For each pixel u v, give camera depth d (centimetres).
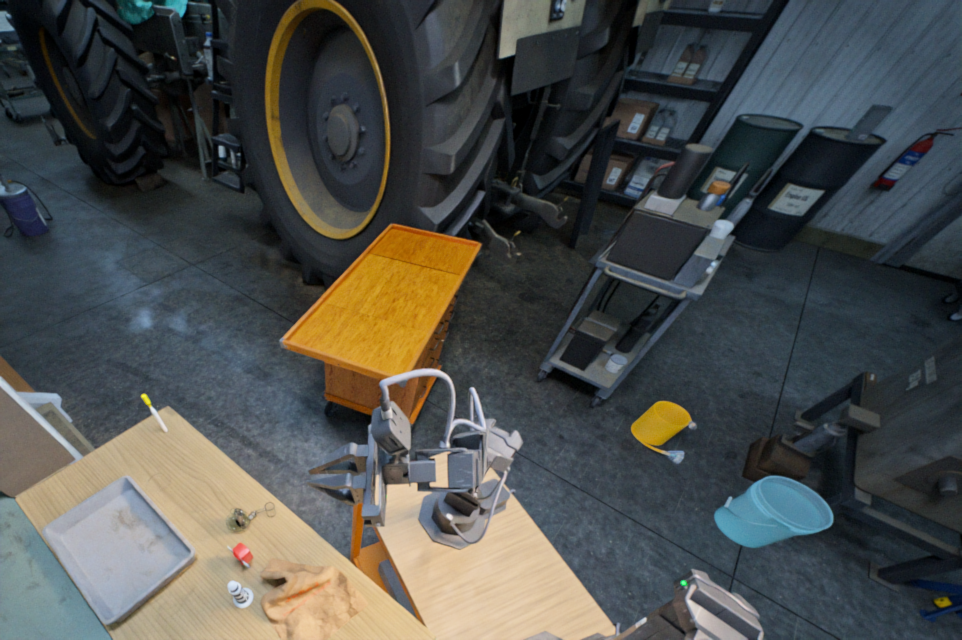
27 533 85.2
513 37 162.9
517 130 352.1
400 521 109.3
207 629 73.9
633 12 262.4
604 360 243.7
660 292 174.7
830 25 317.3
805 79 339.9
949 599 168.6
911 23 295.6
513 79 171.9
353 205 279.0
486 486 110.6
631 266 183.8
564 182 454.1
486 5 162.2
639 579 178.6
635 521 197.5
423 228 220.5
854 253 380.1
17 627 73.5
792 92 348.4
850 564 184.9
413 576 99.7
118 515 87.8
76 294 314.8
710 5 348.5
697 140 397.6
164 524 86.6
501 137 203.2
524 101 211.9
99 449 99.7
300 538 85.6
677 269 173.5
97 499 86.9
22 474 88.8
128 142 398.0
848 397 221.8
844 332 301.4
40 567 80.6
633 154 441.8
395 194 220.9
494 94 182.9
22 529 85.8
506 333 292.8
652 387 258.8
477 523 108.3
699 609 53.6
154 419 106.3
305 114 259.2
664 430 216.4
